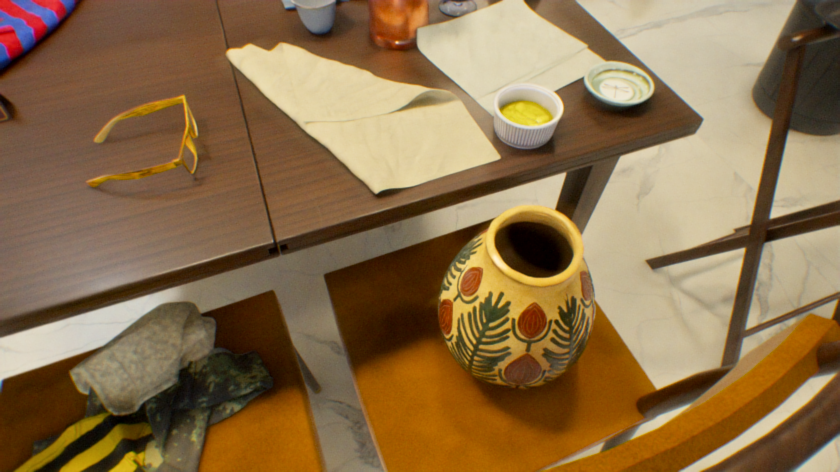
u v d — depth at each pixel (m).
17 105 0.681
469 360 0.603
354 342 0.769
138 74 0.725
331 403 1.179
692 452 0.370
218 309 0.802
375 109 0.676
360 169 0.592
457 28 0.790
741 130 1.776
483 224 0.911
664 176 1.636
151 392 0.693
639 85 0.699
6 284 0.509
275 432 0.687
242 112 0.676
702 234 1.492
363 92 0.698
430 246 0.880
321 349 1.261
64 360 0.748
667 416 1.167
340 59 0.751
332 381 1.211
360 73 0.716
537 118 0.641
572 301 0.540
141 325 0.732
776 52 1.726
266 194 0.586
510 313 0.536
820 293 1.372
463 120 0.667
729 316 1.326
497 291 0.537
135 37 0.782
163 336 0.727
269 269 1.405
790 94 0.869
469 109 0.683
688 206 1.558
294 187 0.593
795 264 1.429
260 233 0.551
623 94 0.692
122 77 0.720
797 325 0.445
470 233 0.899
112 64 0.739
